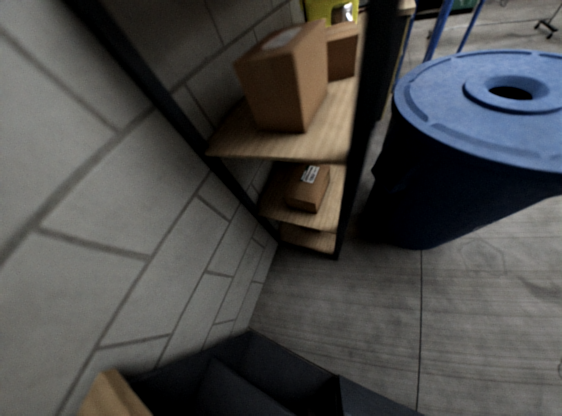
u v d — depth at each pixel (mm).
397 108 526
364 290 976
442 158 449
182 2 355
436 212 617
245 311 969
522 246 855
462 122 425
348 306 955
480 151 368
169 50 356
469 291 831
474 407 611
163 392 415
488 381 640
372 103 201
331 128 368
